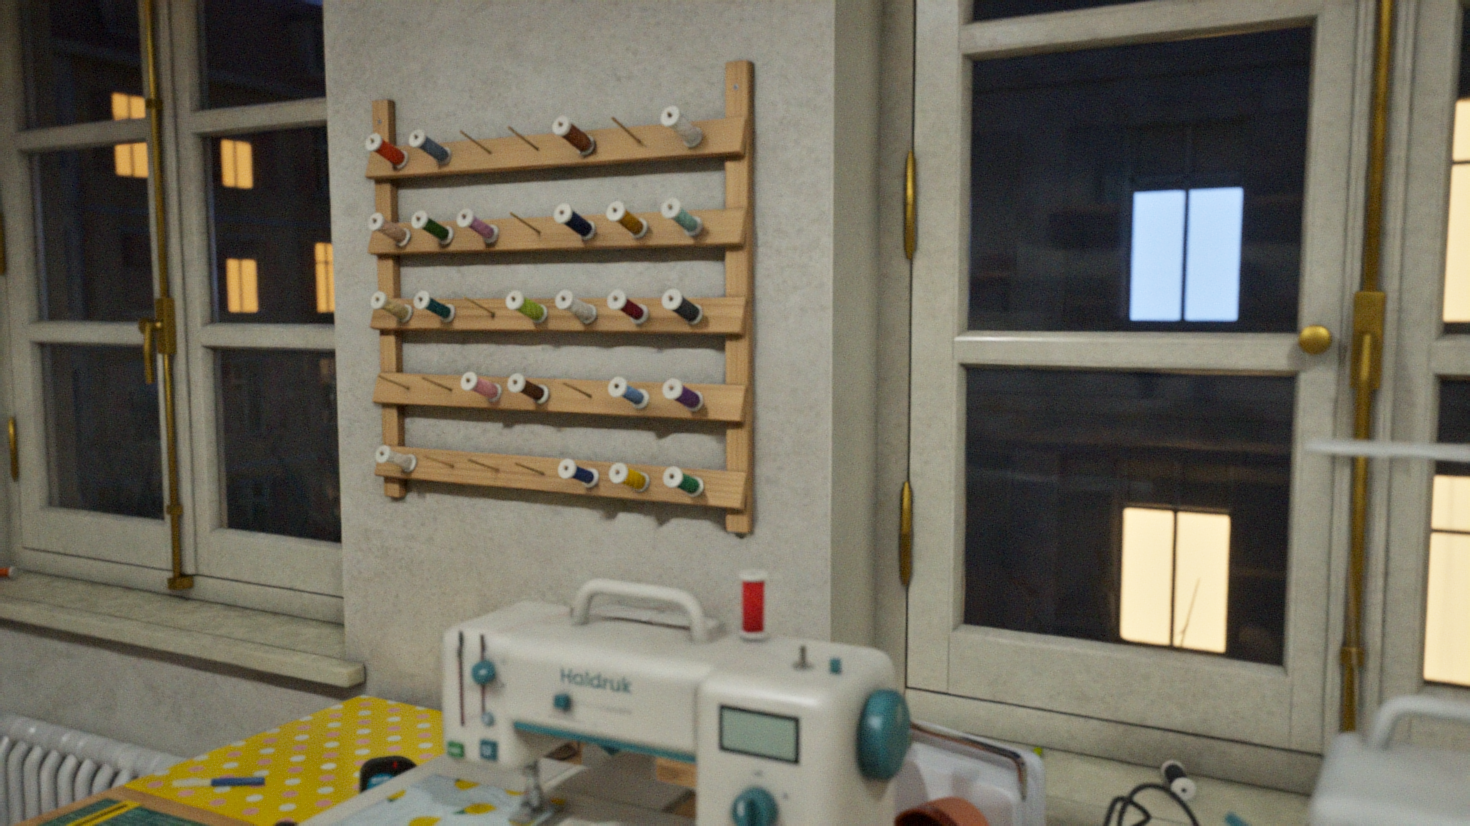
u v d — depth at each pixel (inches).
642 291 60.32
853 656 39.40
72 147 90.54
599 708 40.13
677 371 59.73
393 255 67.45
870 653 39.85
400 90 66.83
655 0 58.53
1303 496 51.64
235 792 56.61
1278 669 53.18
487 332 65.34
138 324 85.89
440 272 66.58
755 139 56.57
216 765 59.94
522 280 63.89
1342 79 49.65
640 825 44.94
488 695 42.07
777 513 57.70
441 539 68.22
